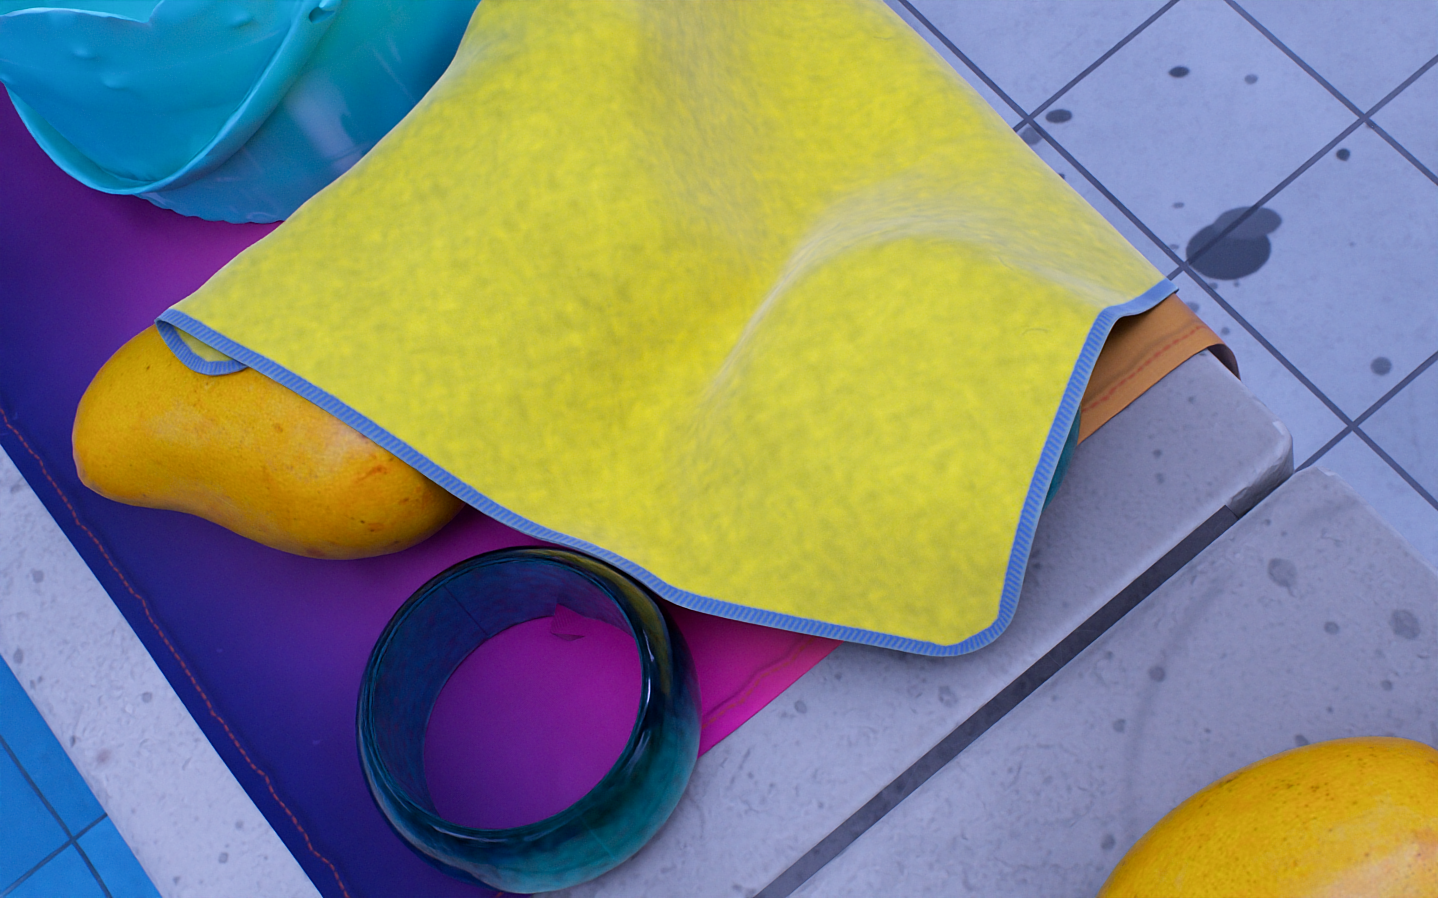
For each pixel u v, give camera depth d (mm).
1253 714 605
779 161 679
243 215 718
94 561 693
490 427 629
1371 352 1548
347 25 641
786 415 614
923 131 685
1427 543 1493
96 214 738
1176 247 1606
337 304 632
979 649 627
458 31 677
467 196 634
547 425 634
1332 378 1547
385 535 633
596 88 638
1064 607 627
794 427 613
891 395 611
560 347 630
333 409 619
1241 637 613
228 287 640
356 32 645
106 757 669
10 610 693
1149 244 1611
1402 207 1582
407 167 644
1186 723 608
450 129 643
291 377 623
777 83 691
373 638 665
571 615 646
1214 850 538
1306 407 1544
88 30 614
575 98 636
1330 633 609
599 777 635
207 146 664
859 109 692
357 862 641
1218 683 610
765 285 652
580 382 634
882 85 694
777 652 638
